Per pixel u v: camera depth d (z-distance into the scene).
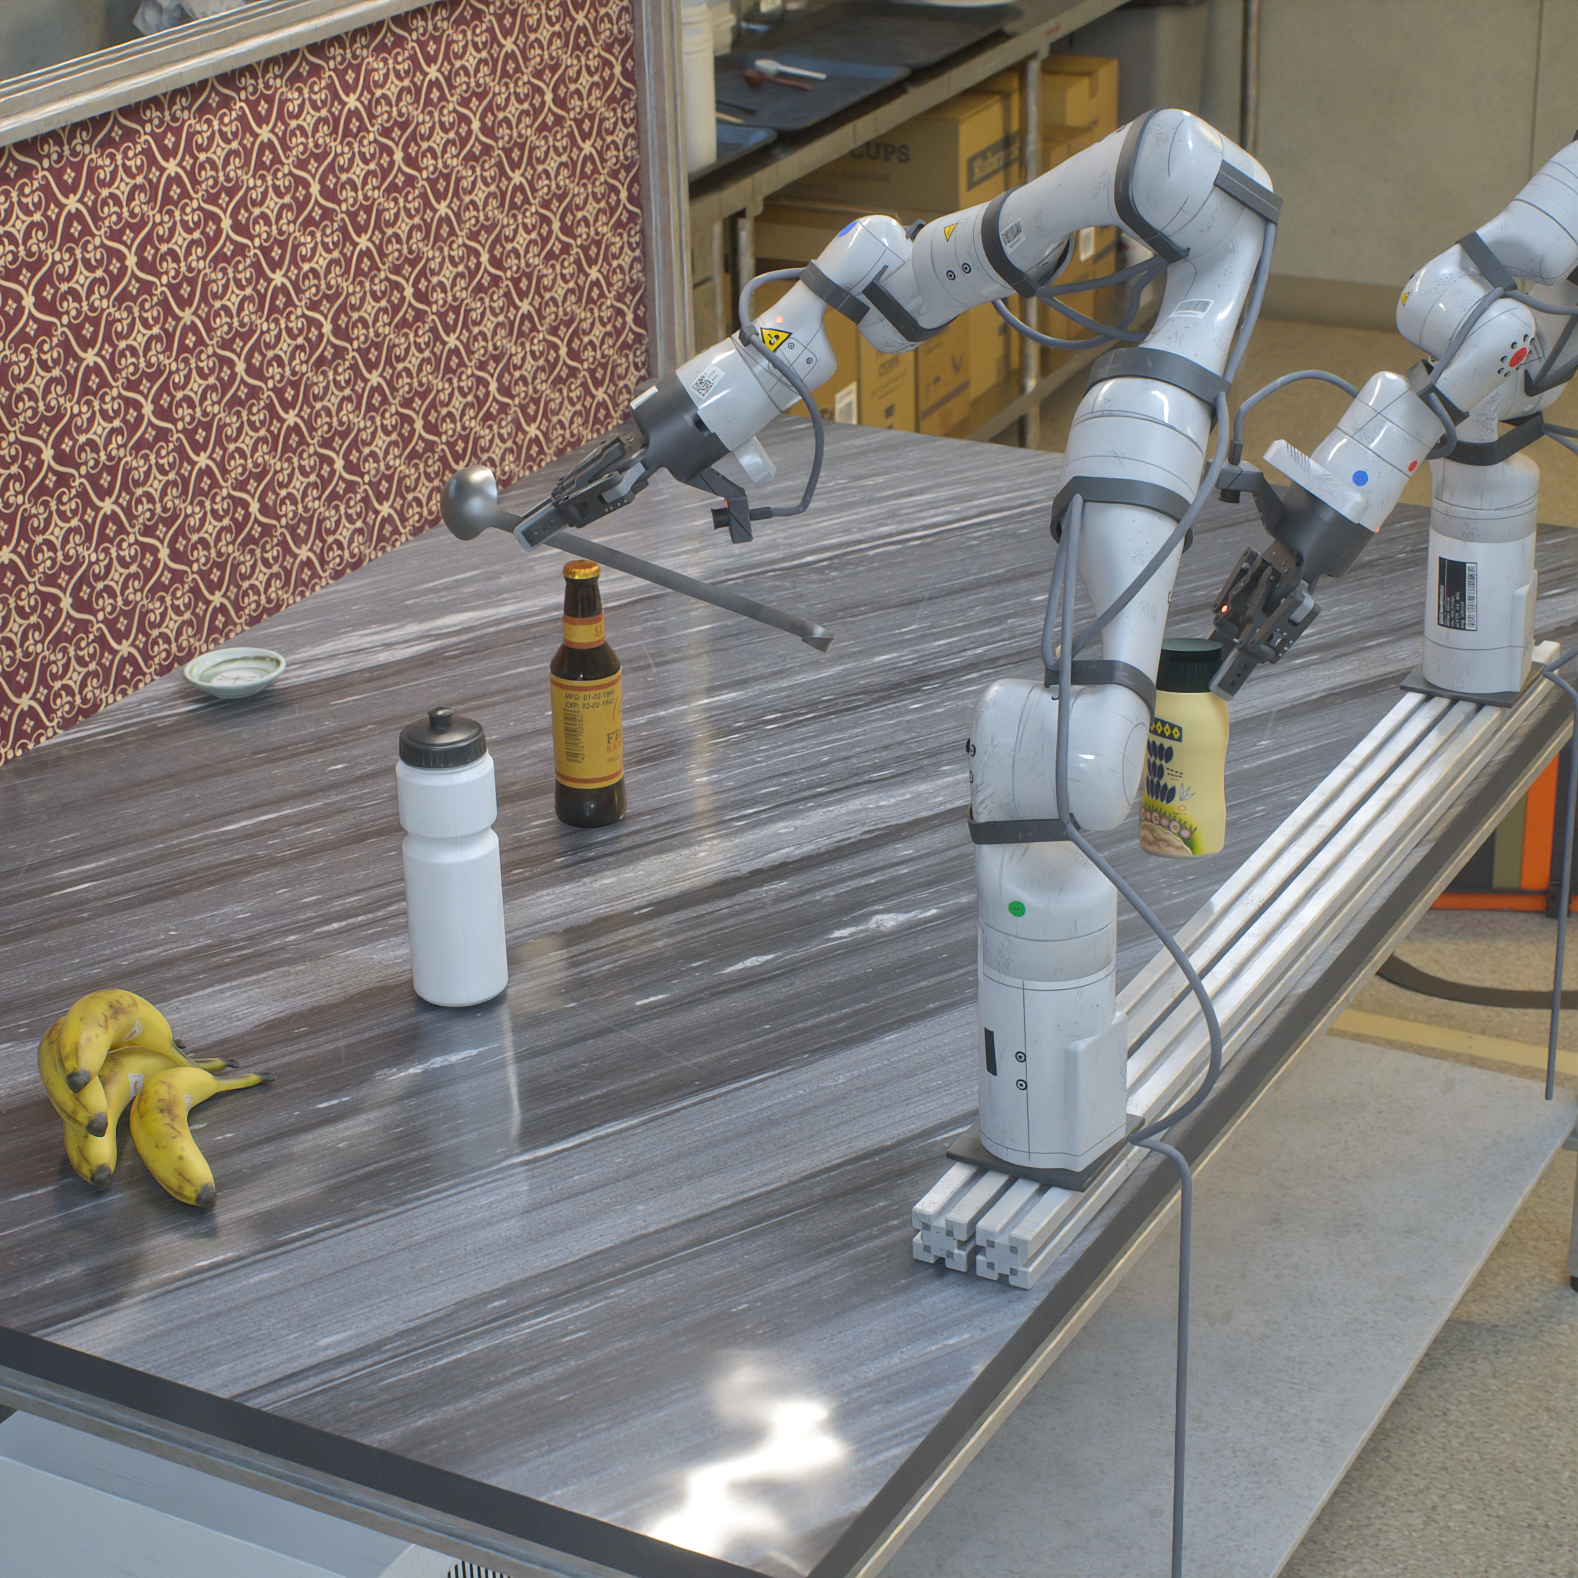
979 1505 3.068
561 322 3.746
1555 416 6.584
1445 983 4.447
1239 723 3.048
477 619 3.344
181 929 2.734
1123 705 2.142
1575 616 3.259
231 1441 2.139
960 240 2.432
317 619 3.358
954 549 3.482
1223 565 3.415
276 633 3.327
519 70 3.582
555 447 3.783
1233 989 2.496
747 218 4.933
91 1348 2.182
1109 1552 3.000
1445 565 2.944
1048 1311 2.211
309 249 3.315
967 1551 3.007
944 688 3.144
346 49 3.309
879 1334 2.168
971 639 3.254
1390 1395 3.206
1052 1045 2.220
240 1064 2.524
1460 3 6.799
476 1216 2.315
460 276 3.555
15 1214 2.337
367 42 3.337
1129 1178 2.334
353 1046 2.544
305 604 3.397
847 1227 2.287
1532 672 3.015
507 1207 2.325
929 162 5.812
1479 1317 3.735
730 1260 2.254
